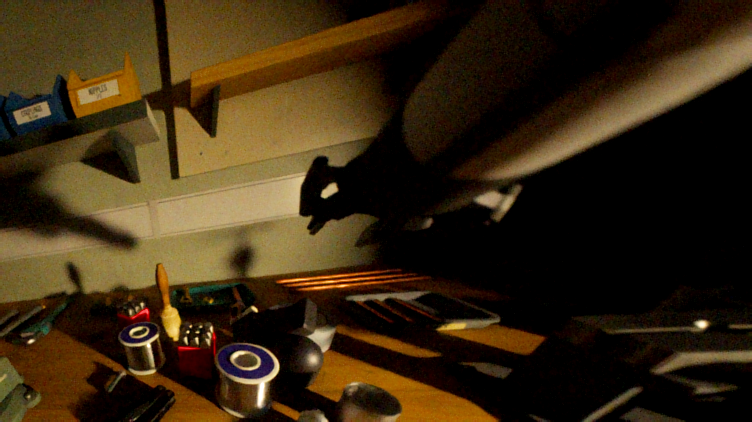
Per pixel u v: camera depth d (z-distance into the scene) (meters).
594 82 0.065
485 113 0.083
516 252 0.532
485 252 0.563
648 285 0.355
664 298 0.197
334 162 0.507
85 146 0.469
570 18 0.061
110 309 0.599
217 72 0.369
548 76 0.067
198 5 0.393
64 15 0.440
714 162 0.429
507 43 0.072
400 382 0.275
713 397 0.146
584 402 0.188
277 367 0.242
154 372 0.366
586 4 0.058
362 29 0.324
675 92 0.064
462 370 0.265
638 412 0.198
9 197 0.654
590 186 0.471
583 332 0.186
